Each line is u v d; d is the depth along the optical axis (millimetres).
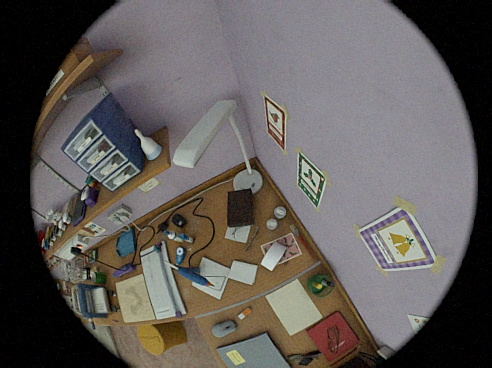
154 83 373
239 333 426
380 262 201
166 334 778
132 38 229
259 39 232
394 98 95
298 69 202
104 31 156
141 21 203
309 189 396
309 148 305
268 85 319
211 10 270
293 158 407
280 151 474
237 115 620
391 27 51
